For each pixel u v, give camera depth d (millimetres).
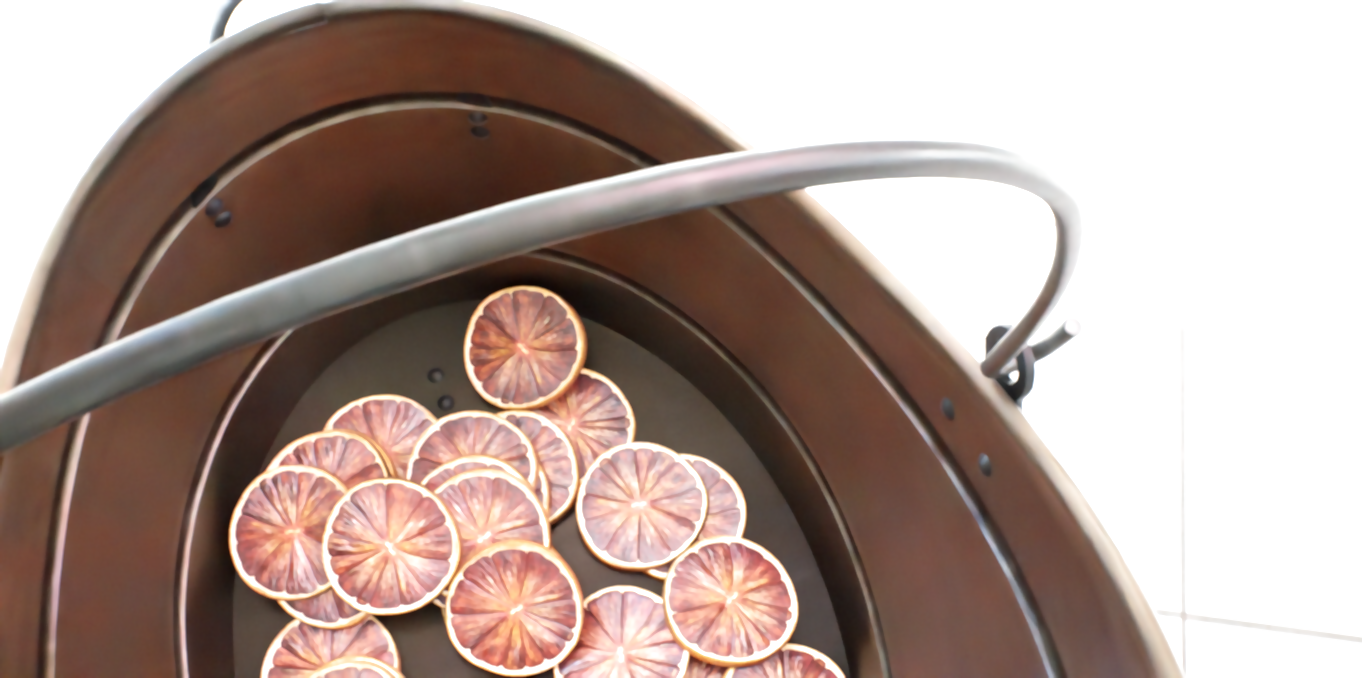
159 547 536
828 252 477
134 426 515
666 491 609
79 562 478
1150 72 760
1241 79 759
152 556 530
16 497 445
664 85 479
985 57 763
